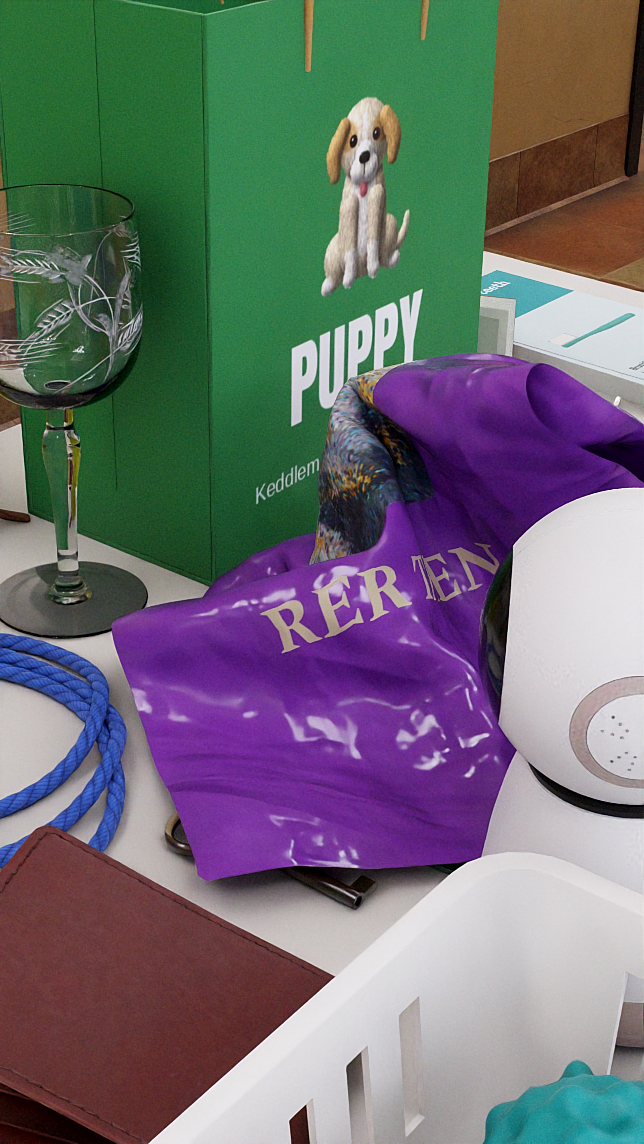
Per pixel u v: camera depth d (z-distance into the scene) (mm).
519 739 468
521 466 625
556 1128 399
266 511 755
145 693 649
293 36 670
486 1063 473
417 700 627
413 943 429
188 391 707
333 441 659
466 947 452
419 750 622
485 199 821
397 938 429
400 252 777
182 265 682
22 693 670
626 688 439
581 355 956
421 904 440
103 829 585
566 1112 400
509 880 455
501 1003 468
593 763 453
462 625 670
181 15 634
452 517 671
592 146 3807
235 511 736
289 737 634
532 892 456
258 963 498
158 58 649
